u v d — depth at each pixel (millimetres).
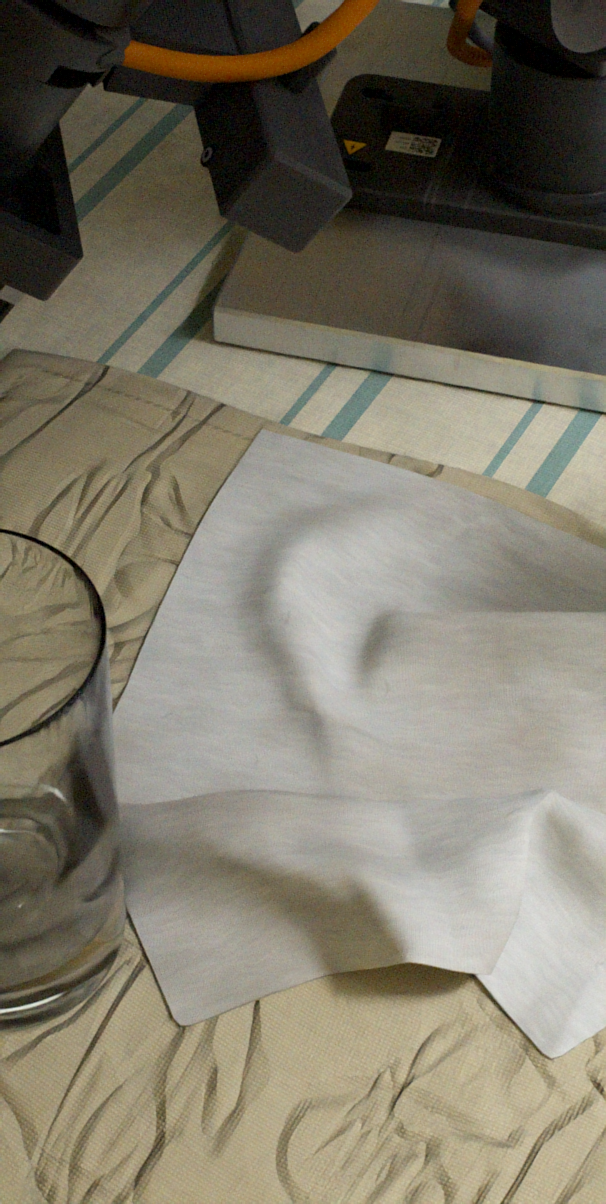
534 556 718
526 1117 578
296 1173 568
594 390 761
